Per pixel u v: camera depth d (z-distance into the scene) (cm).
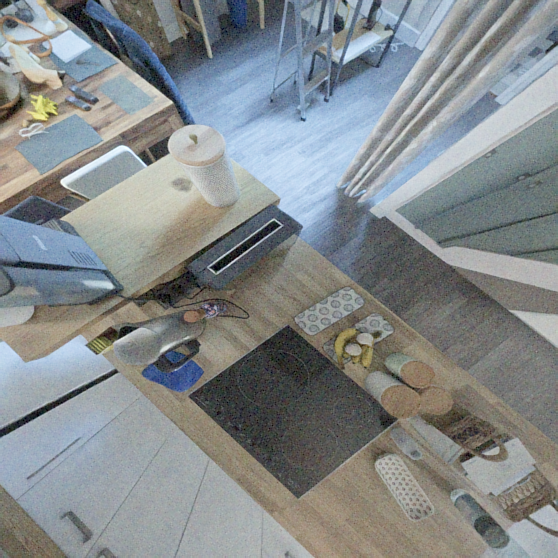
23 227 33.3
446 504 55.7
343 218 160.1
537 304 130.1
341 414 58.1
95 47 89.4
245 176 48.3
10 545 53.8
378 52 179.9
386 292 152.9
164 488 87.7
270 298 62.5
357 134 169.5
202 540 82.0
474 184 99.4
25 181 81.7
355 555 54.0
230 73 176.1
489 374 145.9
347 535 54.6
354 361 54.3
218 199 43.0
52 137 84.0
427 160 166.9
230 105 172.2
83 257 40.2
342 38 153.1
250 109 171.8
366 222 159.8
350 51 149.5
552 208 86.3
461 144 85.9
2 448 65.7
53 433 77.3
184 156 30.6
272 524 108.3
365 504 55.6
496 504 48.3
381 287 153.3
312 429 57.5
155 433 104.9
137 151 96.3
